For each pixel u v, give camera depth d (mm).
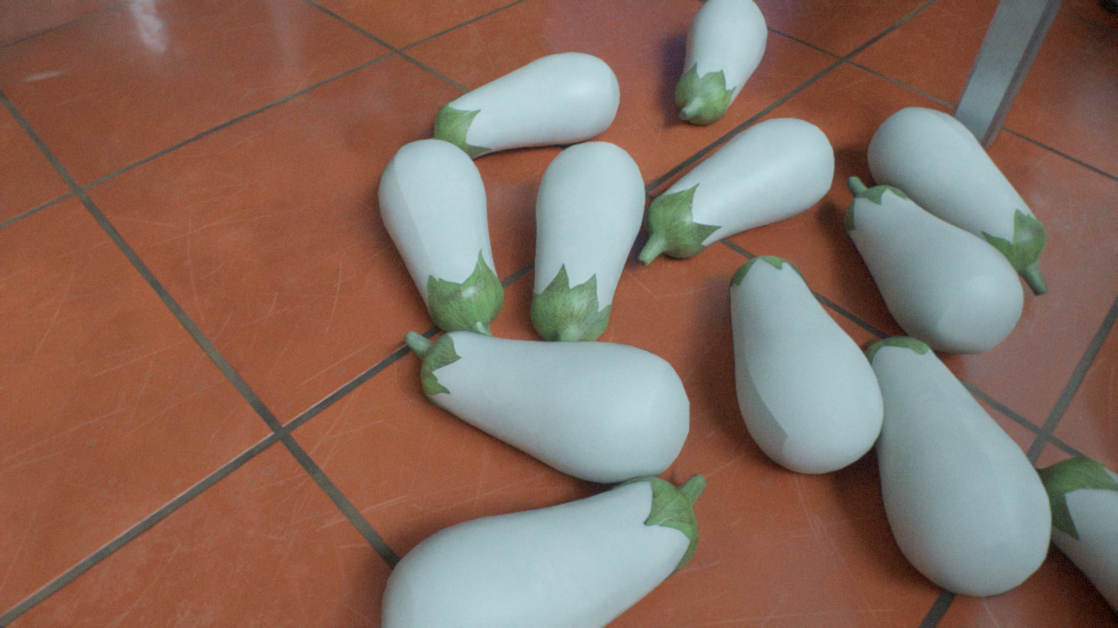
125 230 555
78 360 467
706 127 664
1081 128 682
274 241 549
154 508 397
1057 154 650
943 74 745
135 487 405
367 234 555
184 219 565
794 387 377
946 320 433
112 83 706
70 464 414
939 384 389
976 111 560
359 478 413
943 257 439
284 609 361
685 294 517
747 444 433
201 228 558
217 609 360
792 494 411
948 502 335
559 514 336
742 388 407
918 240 463
